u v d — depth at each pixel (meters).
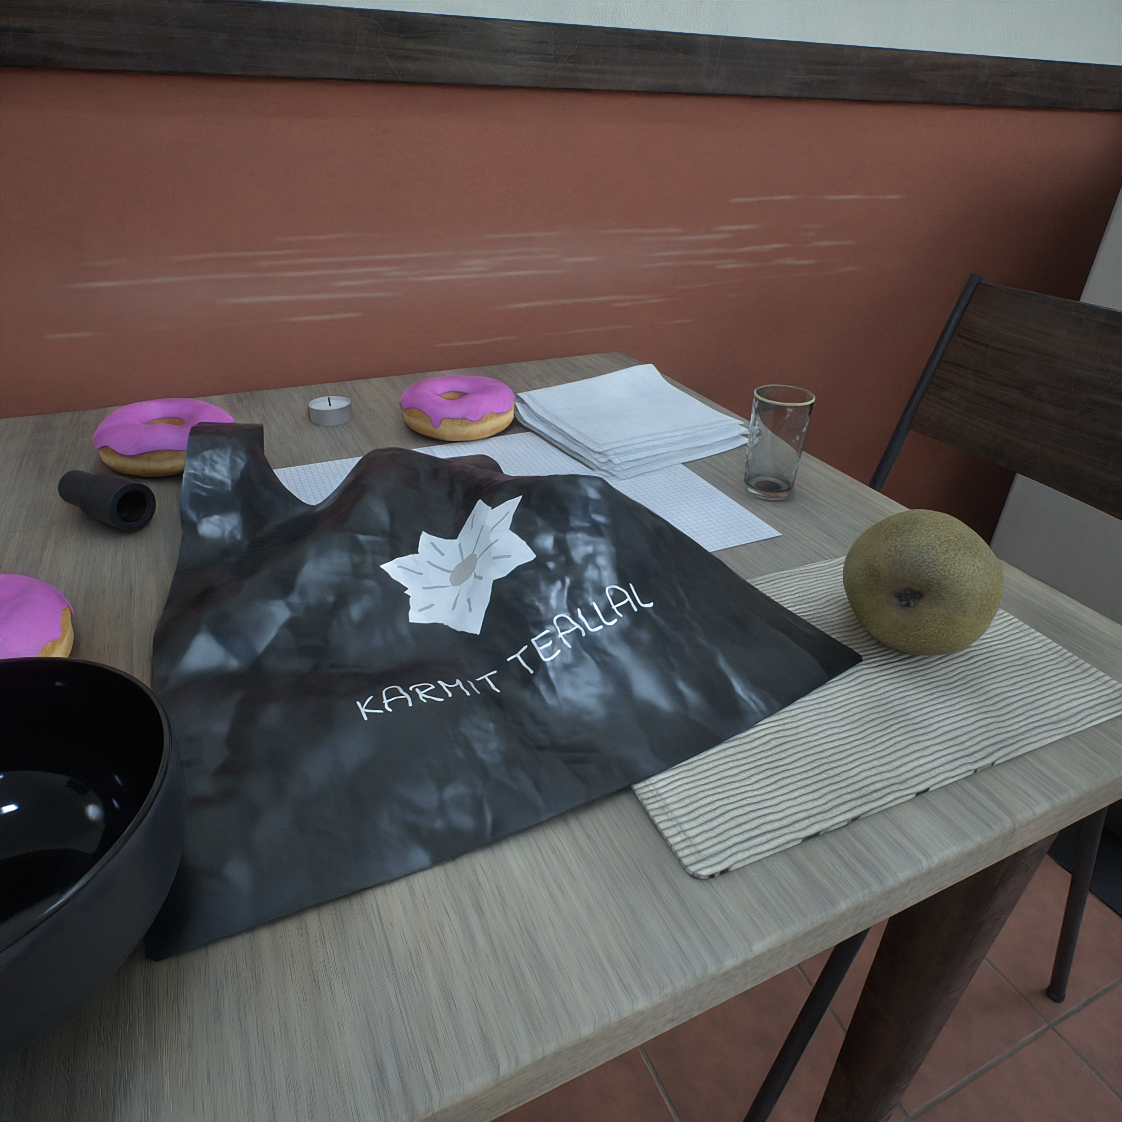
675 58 0.798
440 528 0.486
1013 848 0.329
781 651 0.396
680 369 1.011
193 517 0.491
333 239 0.755
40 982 0.193
